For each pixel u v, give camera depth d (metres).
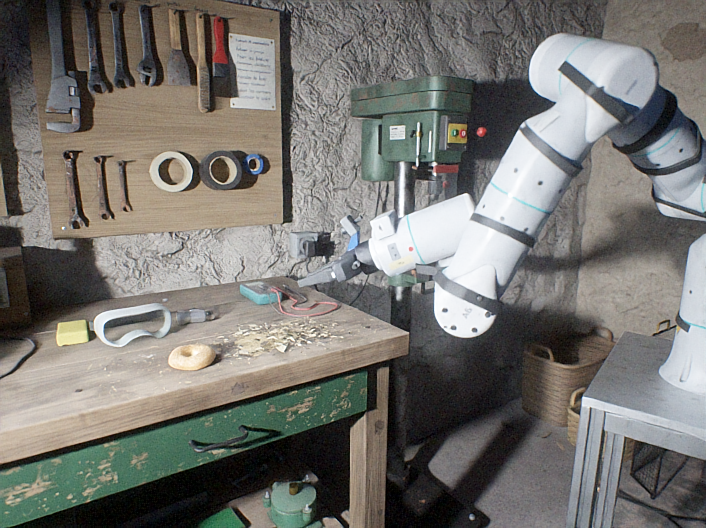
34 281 1.340
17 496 0.801
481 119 2.171
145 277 1.502
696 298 0.906
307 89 1.690
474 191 2.235
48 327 1.183
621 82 0.650
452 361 2.366
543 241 2.595
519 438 2.346
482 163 2.225
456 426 2.445
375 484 1.285
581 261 2.820
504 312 2.521
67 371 0.947
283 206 1.716
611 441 1.260
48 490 0.827
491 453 2.225
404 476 1.880
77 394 0.858
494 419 2.514
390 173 1.733
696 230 2.317
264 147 1.594
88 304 1.366
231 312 1.319
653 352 1.099
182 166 1.449
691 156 0.827
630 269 2.595
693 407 0.855
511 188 0.731
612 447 1.262
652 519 1.815
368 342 1.121
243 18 1.481
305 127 1.704
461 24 2.015
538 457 2.198
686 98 2.289
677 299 2.420
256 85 1.540
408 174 1.645
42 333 1.144
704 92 2.223
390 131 1.619
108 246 1.424
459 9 1.989
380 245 0.902
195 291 1.511
